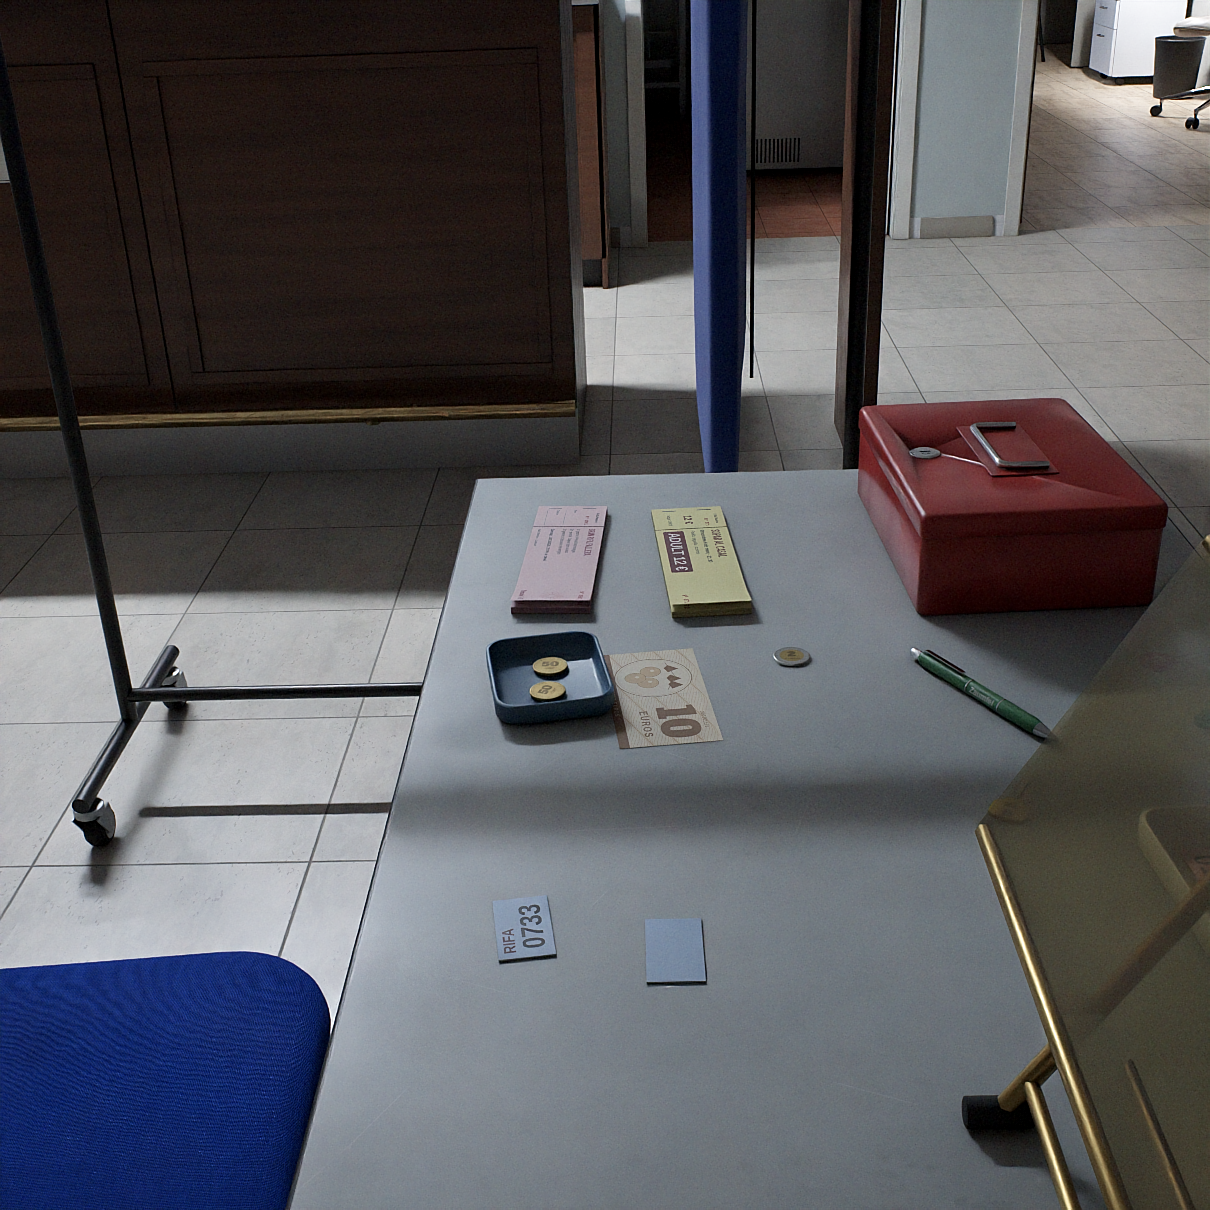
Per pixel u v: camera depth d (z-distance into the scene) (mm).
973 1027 712
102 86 3113
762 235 5537
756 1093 678
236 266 3277
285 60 3077
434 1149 655
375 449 3466
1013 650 1047
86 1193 1013
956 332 4321
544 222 3214
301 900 2021
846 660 1042
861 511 1280
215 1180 1018
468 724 982
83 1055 1135
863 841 849
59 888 2065
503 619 1118
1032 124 7585
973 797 885
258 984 1200
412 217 3221
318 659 2645
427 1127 667
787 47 6281
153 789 2283
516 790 909
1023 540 1071
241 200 3213
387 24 3048
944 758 925
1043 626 1078
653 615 1116
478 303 3303
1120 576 1086
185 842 2153
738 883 819
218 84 3107
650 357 4207
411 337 3340
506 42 3058
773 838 855
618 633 1091
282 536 3148
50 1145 1054
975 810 873
